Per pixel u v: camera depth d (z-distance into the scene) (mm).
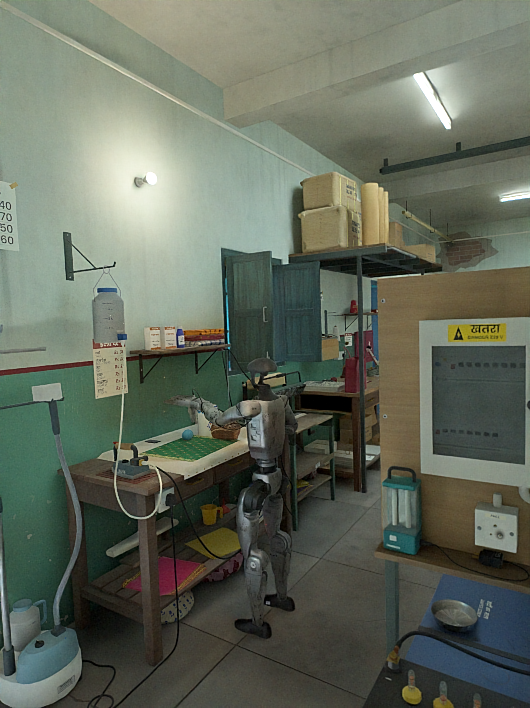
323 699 1856
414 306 1205
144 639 2086
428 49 2655
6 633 1861
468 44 2584
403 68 2810
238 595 2586
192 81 3143
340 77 2941
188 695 1900
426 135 4433
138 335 2759
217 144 3375
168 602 2162
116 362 2618
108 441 2581
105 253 2555
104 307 2161
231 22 2667
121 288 2650
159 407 2908
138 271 2755
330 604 2474
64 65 2336
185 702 1865
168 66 2951
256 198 3811
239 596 2576
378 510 3663
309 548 3091
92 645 2220
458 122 4160
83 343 2442
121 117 2640
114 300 2176
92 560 2499
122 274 2655
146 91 2797
